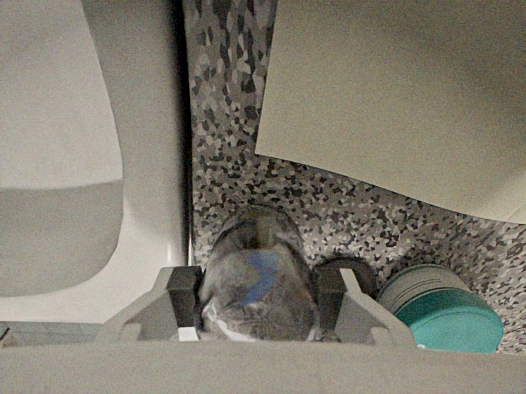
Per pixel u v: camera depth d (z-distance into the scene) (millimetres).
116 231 220
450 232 129
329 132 102
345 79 90
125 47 91
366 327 81
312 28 84
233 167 122
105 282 190
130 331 76
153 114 103
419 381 52
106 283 190
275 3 82
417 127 98
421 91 92
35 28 169
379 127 99
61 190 240
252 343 61
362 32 84
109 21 88
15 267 229
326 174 119
